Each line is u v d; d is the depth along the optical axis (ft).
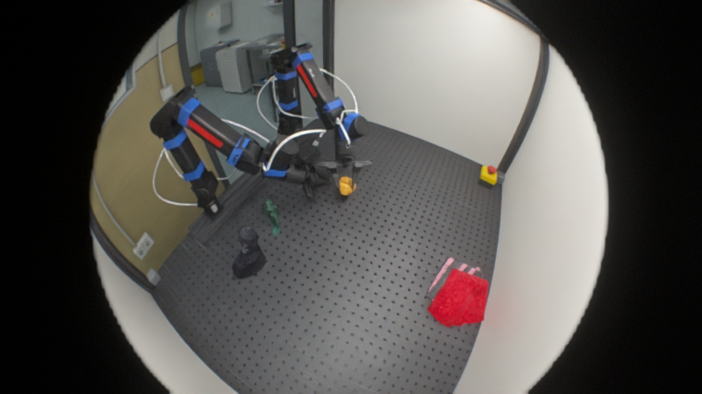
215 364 1.333
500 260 1.919
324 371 1.428
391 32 2.351
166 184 3.518
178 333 1.432
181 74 2.780
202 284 1.801
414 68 2.596
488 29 1.647
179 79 2.801
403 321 1.706
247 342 1.522
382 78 2.938
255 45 8.017
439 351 1.517
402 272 1.995
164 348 0.906
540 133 1.733
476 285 1.658
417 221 2.359
